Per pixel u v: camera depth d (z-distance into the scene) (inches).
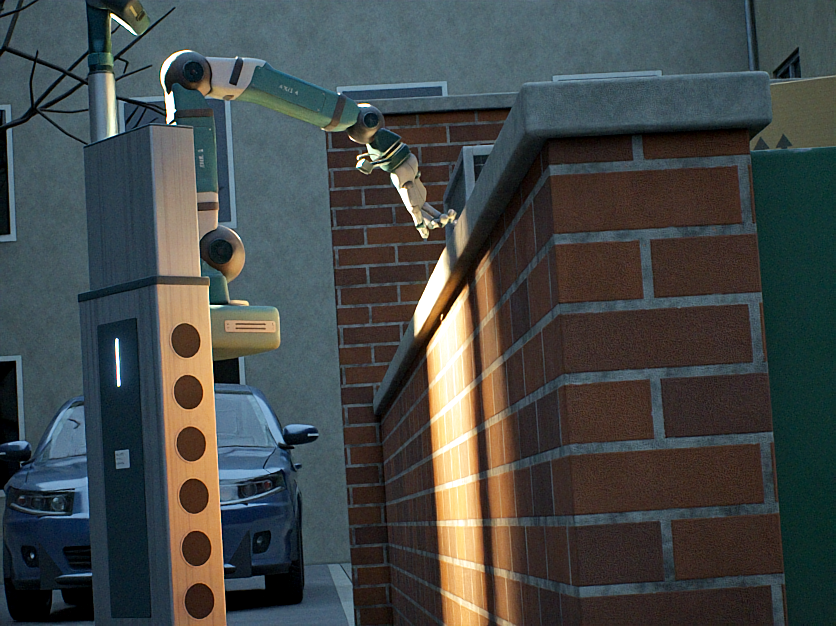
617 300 87.92
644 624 86.55
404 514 247.66
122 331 147.07
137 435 145.31
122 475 146.76
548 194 89.04
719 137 88.86
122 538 146.63
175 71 152.89
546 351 93.14
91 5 156.98
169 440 143.26
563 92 88.07
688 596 86.75
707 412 87.60
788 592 92.87
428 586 203.43
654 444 87.35
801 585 92.93
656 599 86.68
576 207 88.25
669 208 88.44
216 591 144.21
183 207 146.95
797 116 106.86
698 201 88.53
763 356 87.96
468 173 243.78
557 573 93.82
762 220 94.59
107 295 148.84
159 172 146.02
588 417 87.34
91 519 150.09
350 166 313.17
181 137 147.54
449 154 314.06
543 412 95.72
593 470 87.12
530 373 100.29
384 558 307.29
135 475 145.43
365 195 312.81
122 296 147.31
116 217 149.27
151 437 144.08
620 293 87.96
